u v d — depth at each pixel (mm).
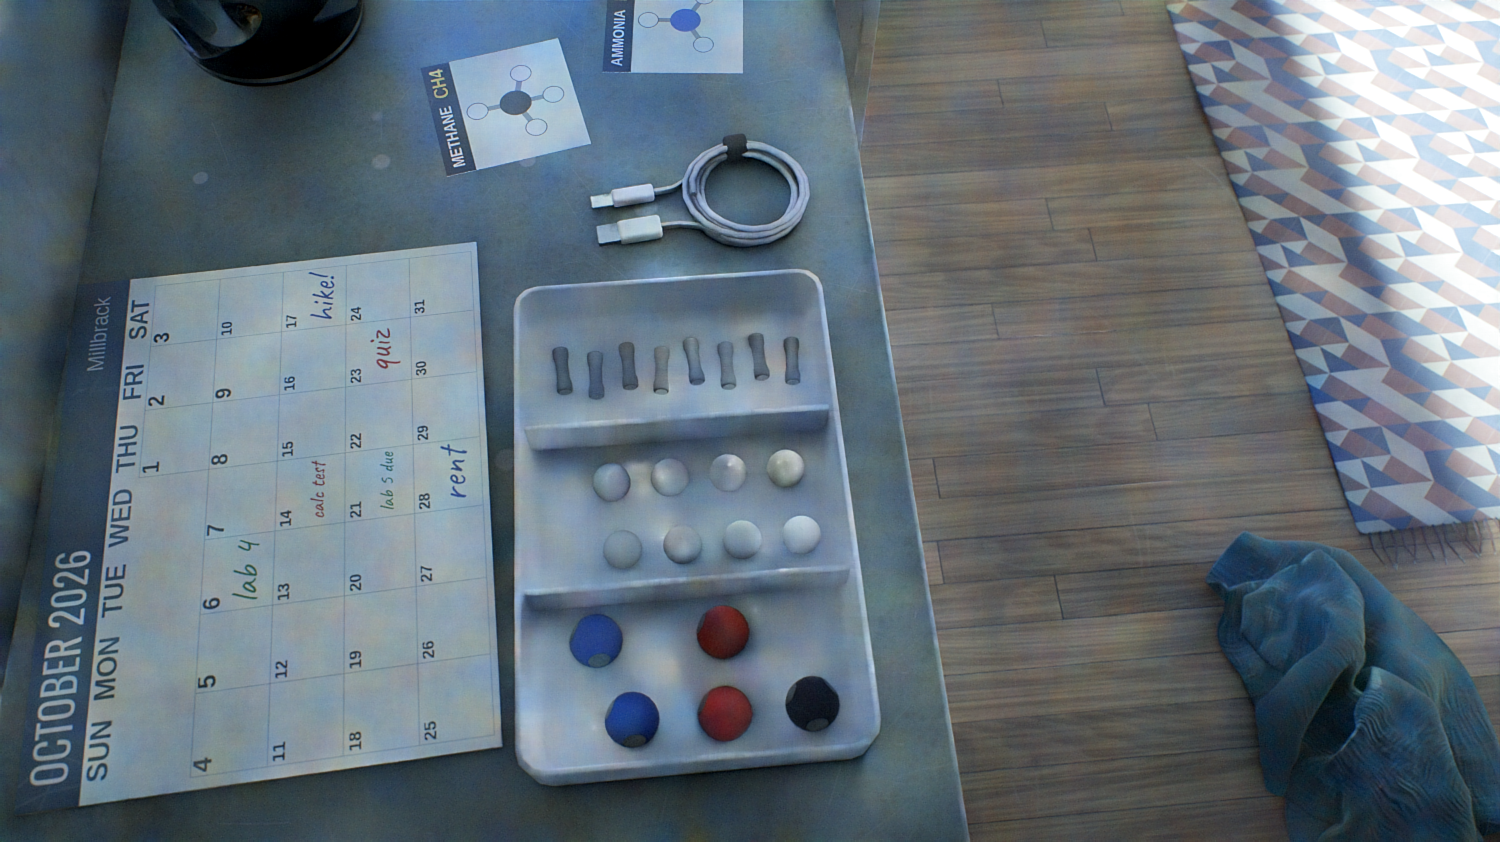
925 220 1780
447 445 633
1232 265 1752
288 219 698
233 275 677
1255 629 1471
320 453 630
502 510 620
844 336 669
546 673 580
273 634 587
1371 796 1354
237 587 597
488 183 712
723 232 687
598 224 700
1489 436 1627
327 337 660
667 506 620
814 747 538
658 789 560
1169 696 1472
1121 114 1874
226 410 640
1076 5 1973
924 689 583
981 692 1471
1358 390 1655
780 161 713
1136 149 1844
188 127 727
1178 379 1668
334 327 663
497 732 567
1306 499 1591
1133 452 1617
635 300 658
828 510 619
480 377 651
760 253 693
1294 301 1719
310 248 690
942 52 1924
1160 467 1608
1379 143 1846
